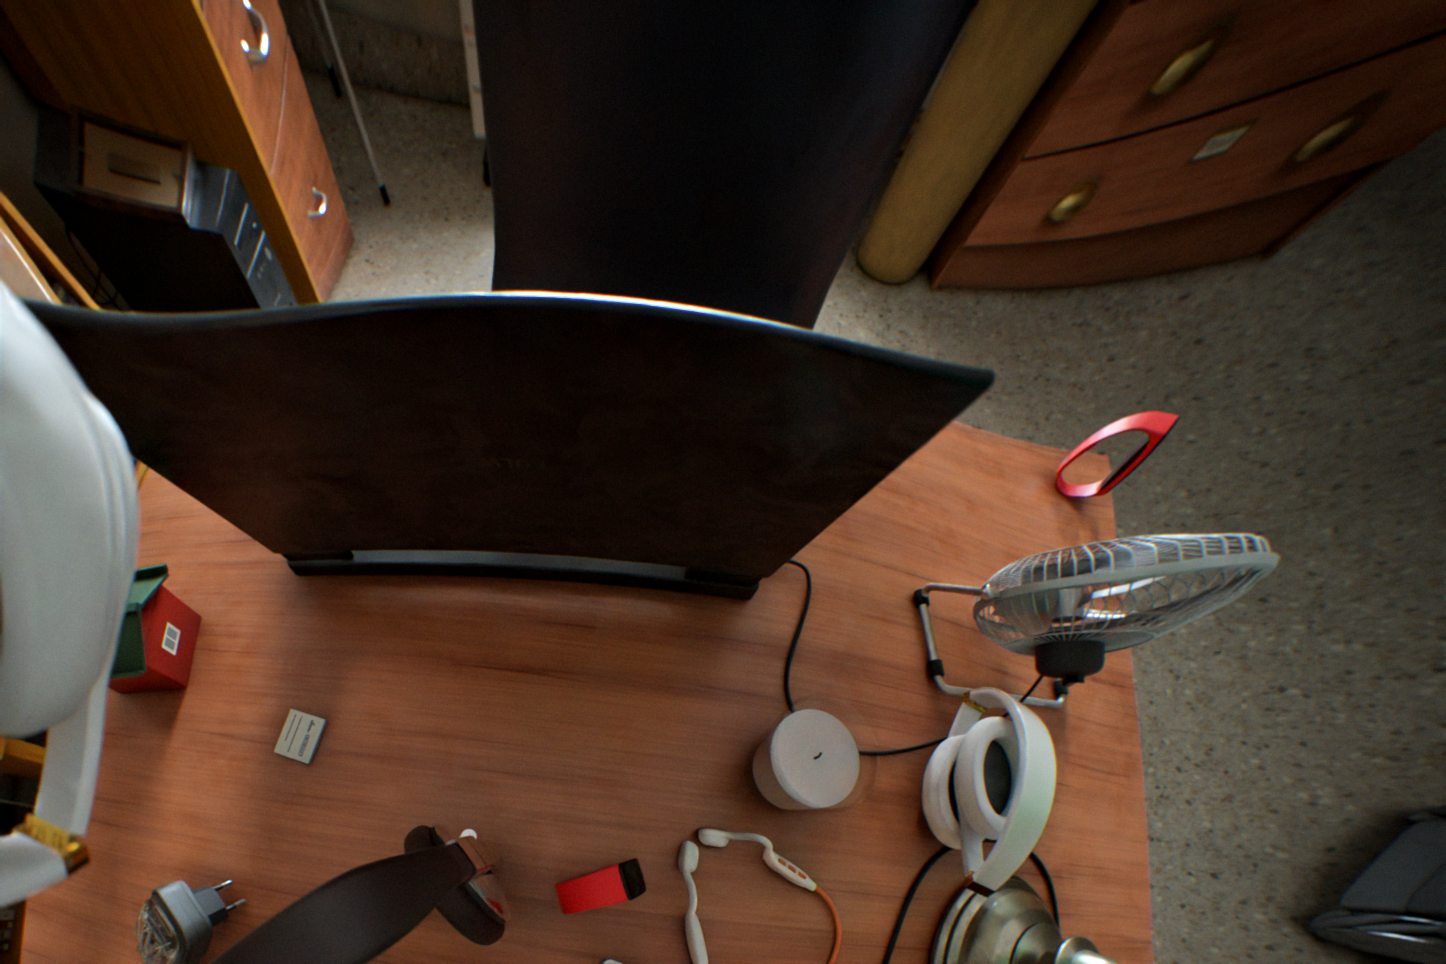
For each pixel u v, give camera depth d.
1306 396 1.318
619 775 0.376
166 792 0.374
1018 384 1.345
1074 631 0.270
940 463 0.423
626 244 0.425
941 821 0.335
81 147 0.903
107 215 0.916
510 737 0.379
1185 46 1.118
